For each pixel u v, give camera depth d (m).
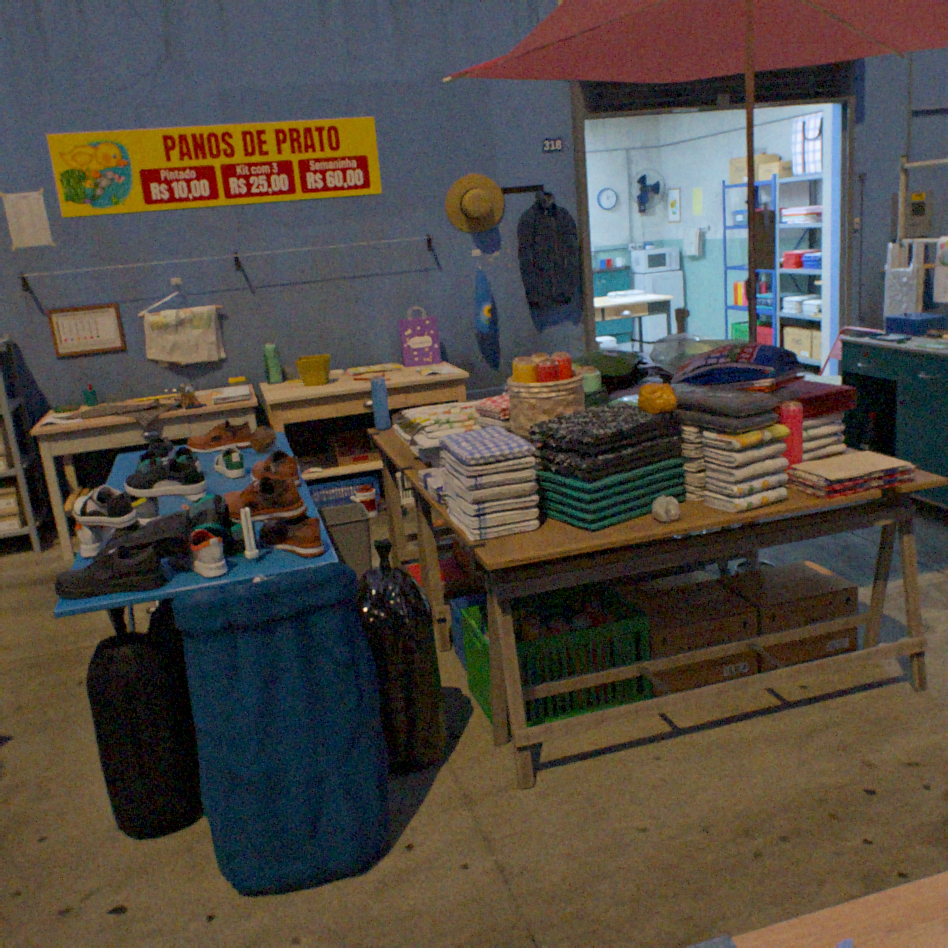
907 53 6.706
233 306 5.836
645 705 2.805
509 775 2.821
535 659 3.011
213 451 4.133
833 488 2.807
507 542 2.694
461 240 6.133
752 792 2.635
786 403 3.008
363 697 2.361
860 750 2.784
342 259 5.952
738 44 3.654
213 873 2.503
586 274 6.333
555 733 2.736
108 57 5.338
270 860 2.335
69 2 5.224
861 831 2.434
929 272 7.180
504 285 6.282
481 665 3.134
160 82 5.440
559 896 2.302
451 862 2.460
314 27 5.598
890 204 6.951
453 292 6.198
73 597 2.494
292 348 5.994
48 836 2.730
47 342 5.591
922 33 3.664
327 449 6.199
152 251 5.635
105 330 5.657
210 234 5.703
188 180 5.597
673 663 3.088
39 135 5.333
